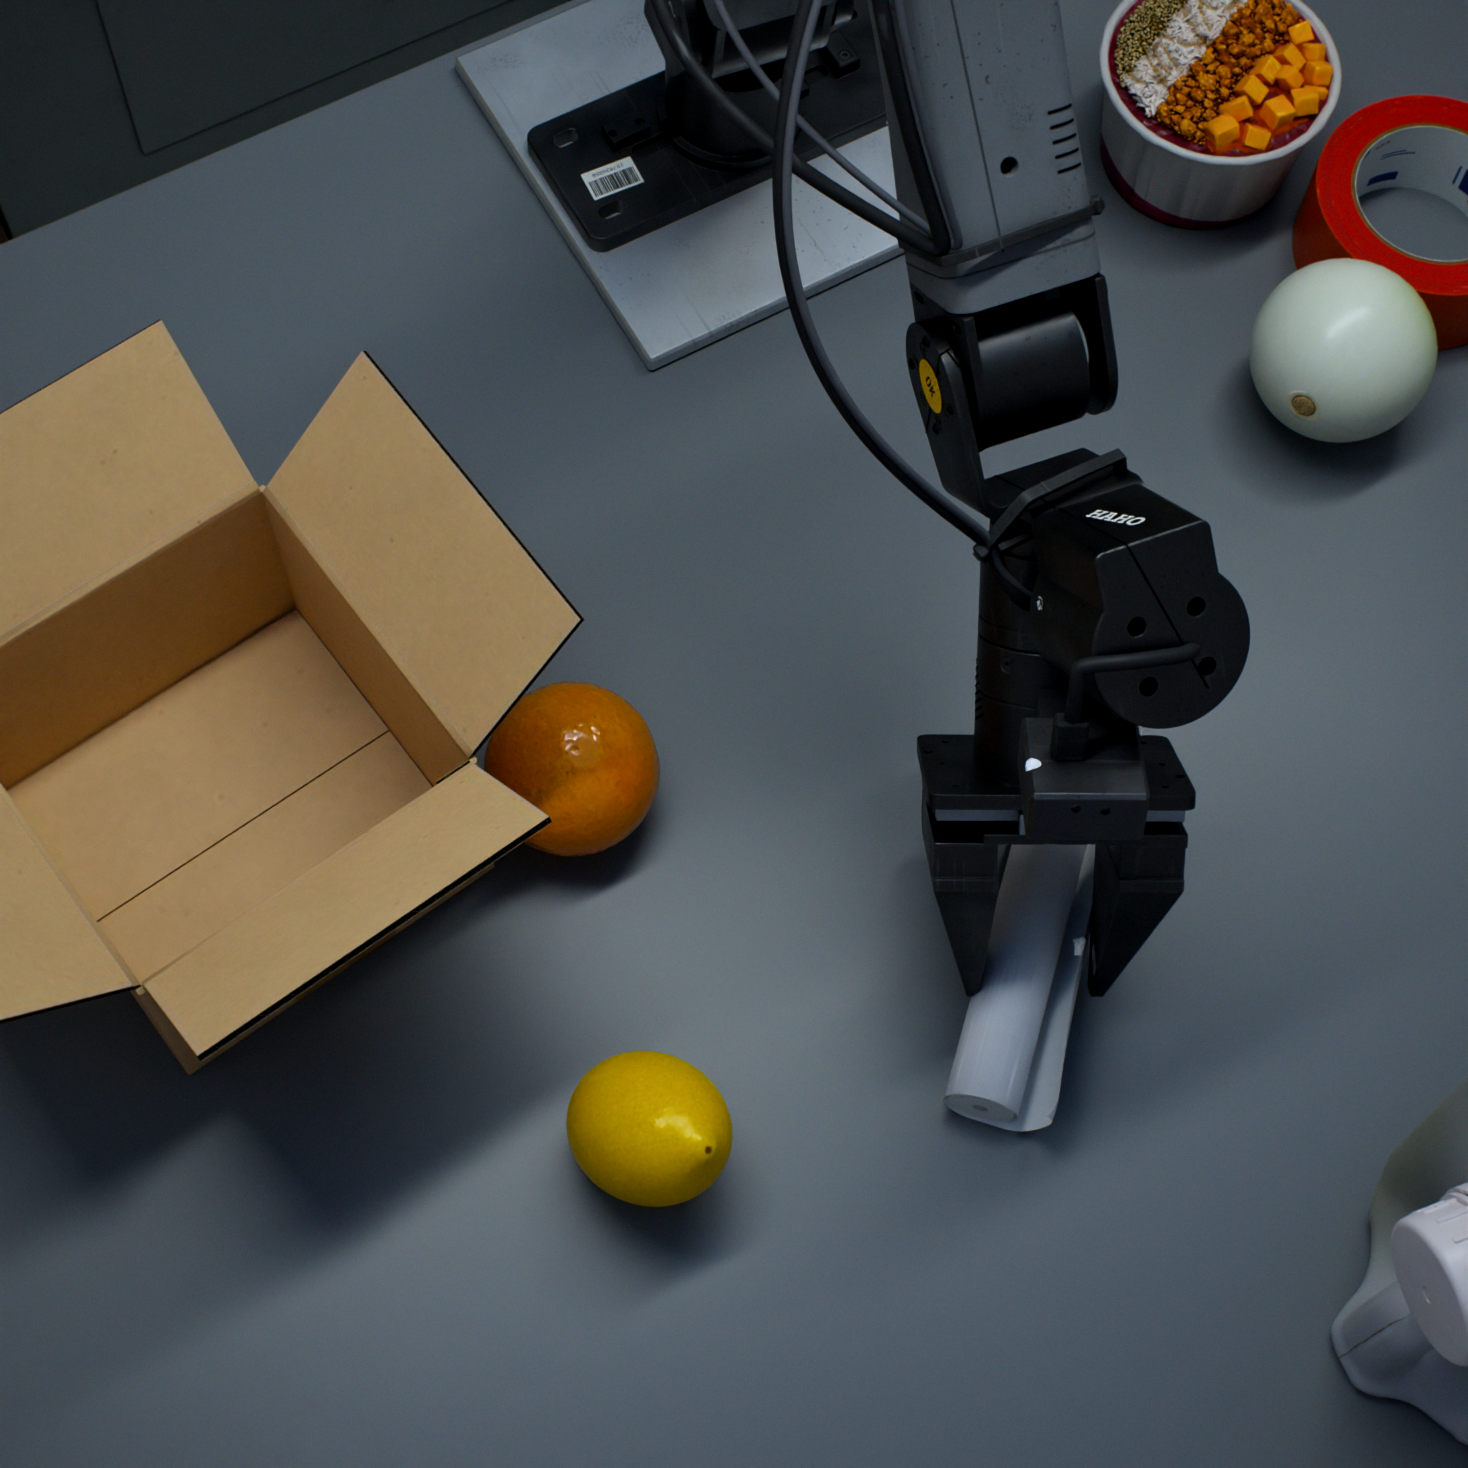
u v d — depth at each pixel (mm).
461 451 1149
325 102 2055
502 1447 970
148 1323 984
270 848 1060
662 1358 986
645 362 1167
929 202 849
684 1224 1008
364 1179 1010
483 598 957
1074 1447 978
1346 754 1104
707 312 1172
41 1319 983
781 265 821
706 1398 981
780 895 1067
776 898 1066
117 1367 977
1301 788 1096
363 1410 974
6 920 907
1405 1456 982
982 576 949
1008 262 876
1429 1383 977
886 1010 1048
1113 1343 995
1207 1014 1053
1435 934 1071
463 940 1053
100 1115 1017
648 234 1189
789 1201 1014
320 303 1178
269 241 1191
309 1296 991
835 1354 989
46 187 1964
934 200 849
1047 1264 1007
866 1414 980
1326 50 1178
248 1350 981
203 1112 1019
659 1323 992
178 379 984
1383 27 1269
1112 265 1204
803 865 1073
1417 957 1067
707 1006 1046
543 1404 977
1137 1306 1002
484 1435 972
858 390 1170
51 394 963
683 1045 1038
